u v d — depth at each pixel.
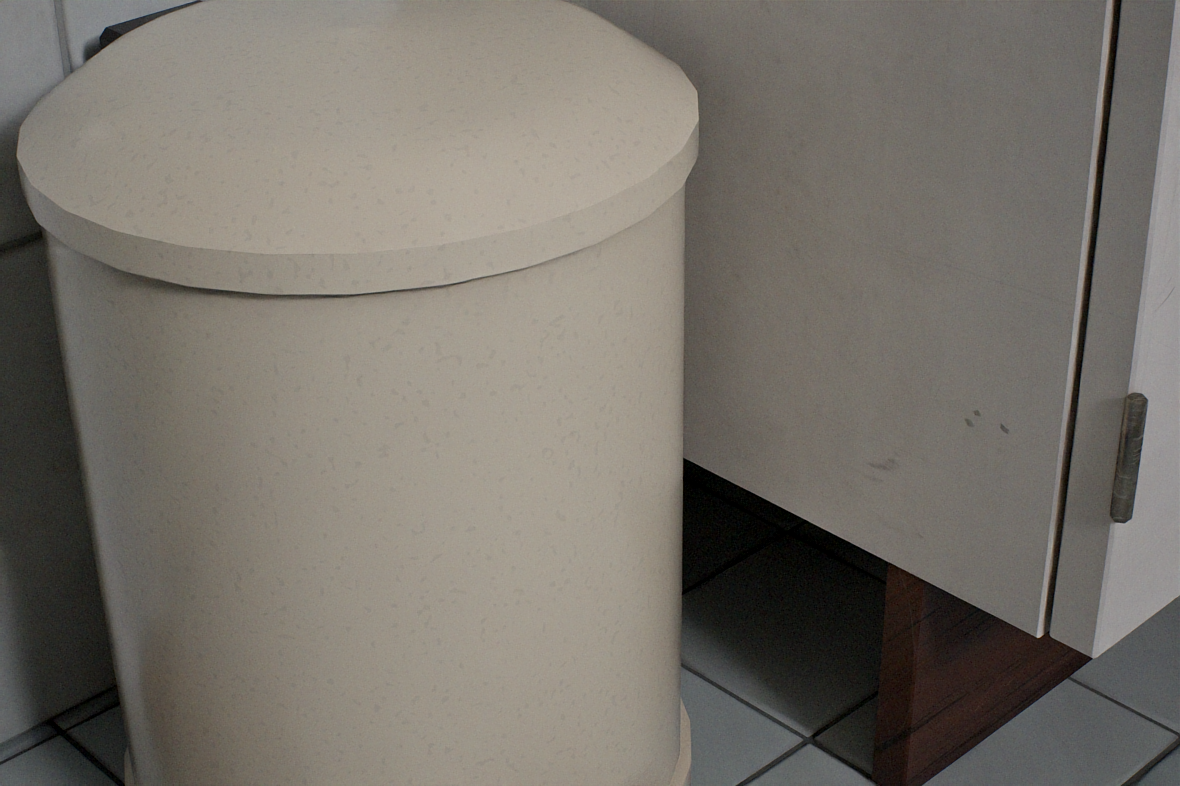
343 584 0.596
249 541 0.593
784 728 0.793
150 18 0.694
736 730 0.791
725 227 0.712
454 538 0.592
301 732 0.626
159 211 0.552
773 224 0.694
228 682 0.626
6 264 0.712
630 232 0.585
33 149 0.597
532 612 0.617
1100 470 0.628
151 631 0.638
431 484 0.582
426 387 0.566
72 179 0.572
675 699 0.713
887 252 0.660
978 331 0.643
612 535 0.628
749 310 0.718
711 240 0.720
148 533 0.615
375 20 0.624
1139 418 0.607
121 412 0.597
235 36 0.622
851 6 0.633
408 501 0.583
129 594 0.640
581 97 0.585
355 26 0.616
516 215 0.550
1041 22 0.582
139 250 0.552
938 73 0.617
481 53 0.605
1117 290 0.599
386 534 0.587
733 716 0.799
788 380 0.717
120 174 0.563
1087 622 0.655
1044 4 0.579
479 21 0.629
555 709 0.641
